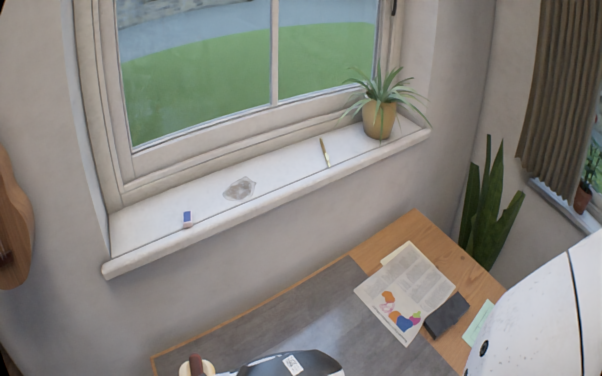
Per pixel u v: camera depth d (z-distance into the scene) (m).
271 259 0.843
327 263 1.011
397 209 1.161
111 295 0.573
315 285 0.880
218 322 0.813
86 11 0.450
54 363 0.503
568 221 1.003
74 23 0.442
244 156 0.843
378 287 0.876
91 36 0.480
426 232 1.059
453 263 0.943
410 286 0.877
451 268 0.927
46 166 0.394
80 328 0.538
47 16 0.308
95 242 0.512
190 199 0.708
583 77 0.747
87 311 0.541
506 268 1.387
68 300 0.499
